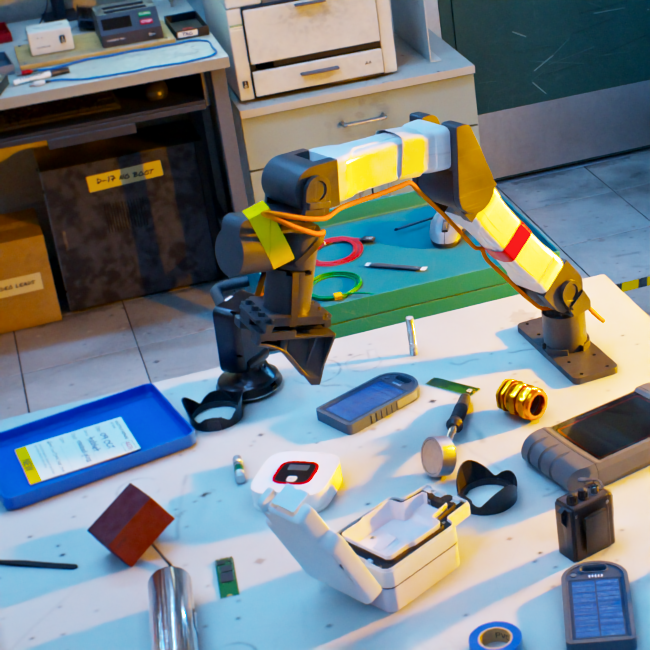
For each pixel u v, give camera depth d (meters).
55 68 3.879
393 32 4.552
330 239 2.773
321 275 2.643
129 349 4.203
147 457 2.117
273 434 2.163
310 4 4.035
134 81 3.801
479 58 4.855
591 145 5.100
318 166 1.857
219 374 2.333
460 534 1.911
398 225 2.818
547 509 1.943
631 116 5.112
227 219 1.836
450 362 2.306
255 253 1.829
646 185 4.918
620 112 5.093
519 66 4.911
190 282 4.513
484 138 4.958
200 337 4.231
